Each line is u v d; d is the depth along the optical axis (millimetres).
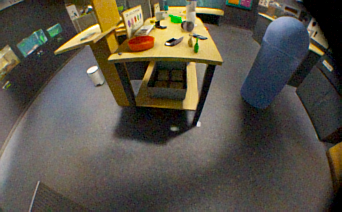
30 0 1090
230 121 1149
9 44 1159
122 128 1289
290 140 891
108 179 1024
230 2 2316
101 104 1537
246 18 2566
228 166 927
